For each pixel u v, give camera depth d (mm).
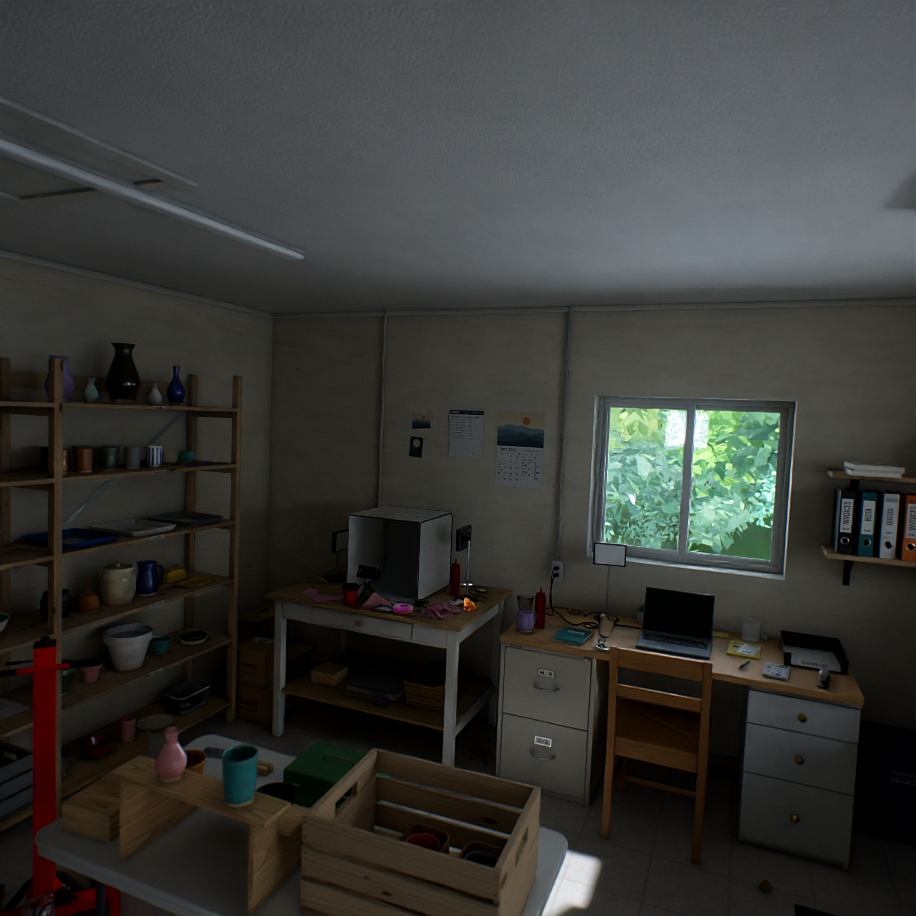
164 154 1685
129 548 3576
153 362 3648
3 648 2616
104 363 3370
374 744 3673
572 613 3688
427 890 1330
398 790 1697
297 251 2586
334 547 3919
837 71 1165
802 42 1081
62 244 2726
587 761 3164
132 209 2184
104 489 3405
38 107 1440
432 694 3617
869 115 1324
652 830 3003
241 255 2796
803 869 2779
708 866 2774
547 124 1423
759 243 2291
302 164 1716
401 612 3376
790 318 3332
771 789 2868
